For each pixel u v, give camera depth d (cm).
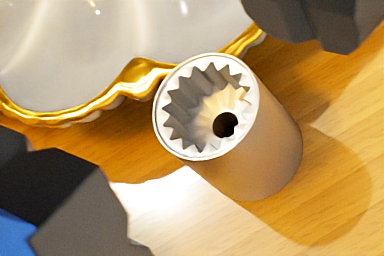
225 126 32.5
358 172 32.1
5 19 38.7
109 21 36.7
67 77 35.9
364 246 31.1
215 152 29.6
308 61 34.1
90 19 37.1
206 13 35.2
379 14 11.3
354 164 32.2
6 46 38.0
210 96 32.2
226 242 33.0
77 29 37.1
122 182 35.3
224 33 33.5
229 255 32.8
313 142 33.0
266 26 12.2
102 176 8.9
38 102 34.8
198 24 35.0
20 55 36.5
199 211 33.8
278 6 11.7
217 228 33.3
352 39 11.3
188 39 34.4
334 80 33.5
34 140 37.4
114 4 36.7
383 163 31.8
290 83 34.1
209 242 33.3
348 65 33.5
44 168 9.1
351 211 31.7
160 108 30.9
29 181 9.0
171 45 34.2
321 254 31.6
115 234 9.2
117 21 36.4
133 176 35.2
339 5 11.1
